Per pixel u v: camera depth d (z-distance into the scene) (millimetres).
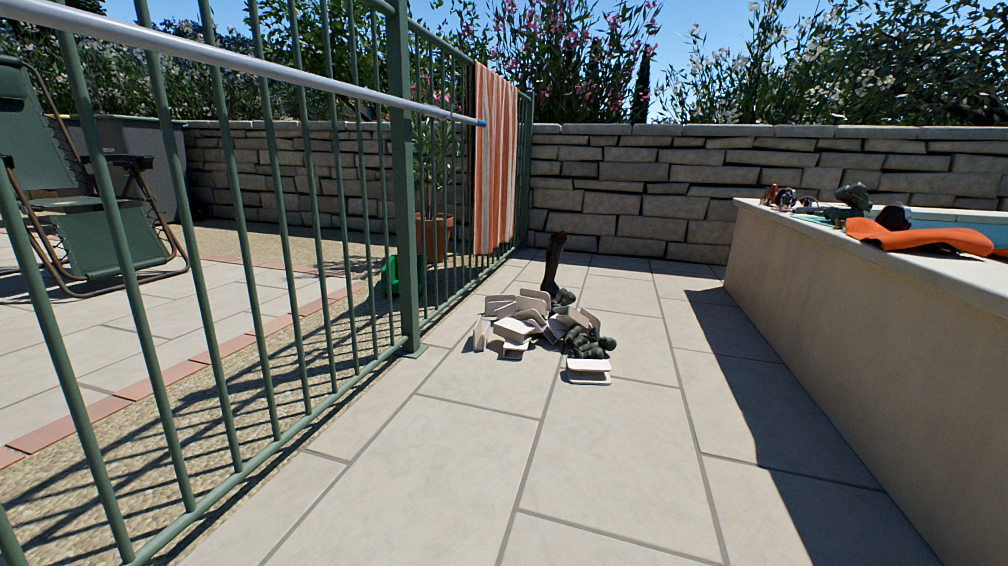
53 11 428
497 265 2642
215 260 2541
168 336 1521
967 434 714
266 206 3811
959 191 2317
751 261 1906
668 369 1393
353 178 3448
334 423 1067
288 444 989
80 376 1249
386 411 1123
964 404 727
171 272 2207
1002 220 1749
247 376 1277
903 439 859
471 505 831
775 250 1642
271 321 1675
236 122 3616
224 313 1747
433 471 917
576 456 977
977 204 2317
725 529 795
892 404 902
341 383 1254
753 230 1927
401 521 791
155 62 576
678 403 1202
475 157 1809
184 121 3615
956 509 719
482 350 1480
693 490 886
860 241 1060
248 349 1447
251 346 1470
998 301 655
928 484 784
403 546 740
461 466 934
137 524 769
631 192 2890
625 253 2967
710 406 1190
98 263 1952
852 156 2414
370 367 1203
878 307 985
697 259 2833
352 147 3366
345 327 1651
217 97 672
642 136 2711
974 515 685
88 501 815
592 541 761
